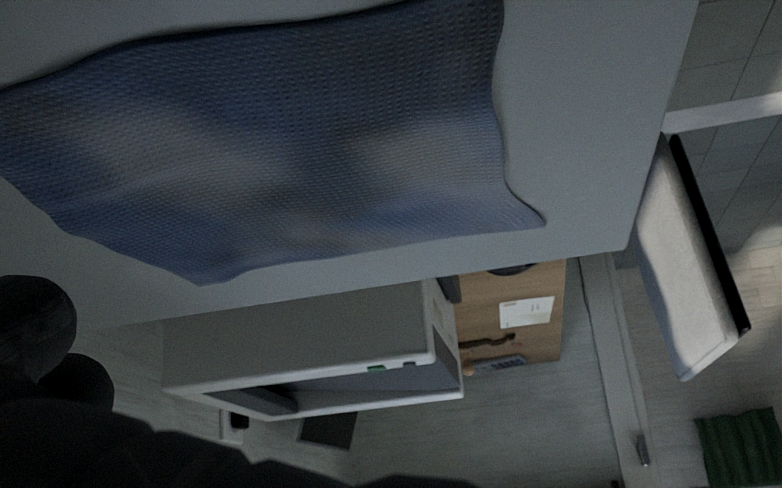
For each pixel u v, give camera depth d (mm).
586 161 512
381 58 372
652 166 1404
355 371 868
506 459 2040
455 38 360
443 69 385
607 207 596
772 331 3538
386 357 831
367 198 532
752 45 1977
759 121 2393
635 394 2022
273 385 1102
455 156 482
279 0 328
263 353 865
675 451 3448
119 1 319
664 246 1432
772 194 3009
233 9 331
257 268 650
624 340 2078
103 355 946
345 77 385
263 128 427
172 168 456
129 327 1020
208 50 350
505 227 609
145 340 1057
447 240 635
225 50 352
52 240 559
